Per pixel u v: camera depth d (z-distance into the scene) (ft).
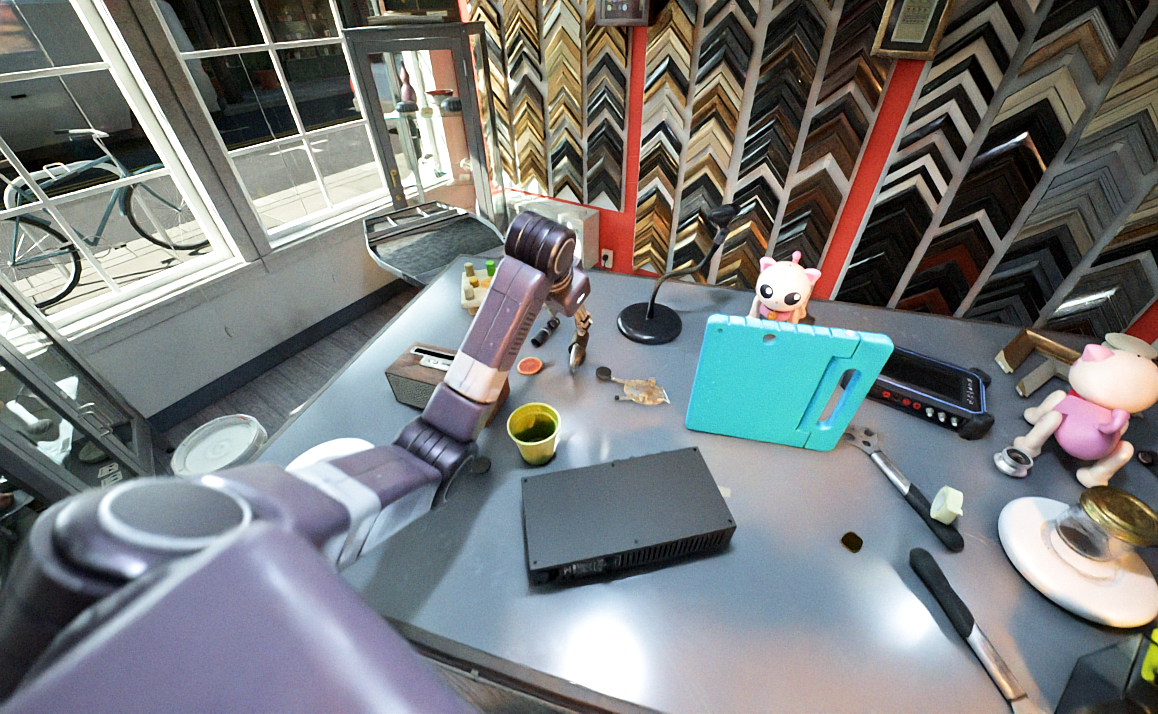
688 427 2.655
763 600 1.887
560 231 1.608
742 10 5.326
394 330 3.573
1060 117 4.243
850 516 2.187
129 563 0.545
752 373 2.263
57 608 0.499
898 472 2.324
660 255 8.123
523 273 1.641
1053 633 1.715
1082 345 3.226
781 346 2.111
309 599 0.404
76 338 5.057
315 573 0.437
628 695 1.628
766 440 2.562
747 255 7.161
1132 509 1.726
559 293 1.944
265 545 0.447
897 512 2.193
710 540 1.972
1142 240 4.381
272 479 0.915
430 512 2.269
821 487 2.328
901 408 2.737
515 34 7.244
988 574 1.923
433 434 1.653
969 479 2.328
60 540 0.536
